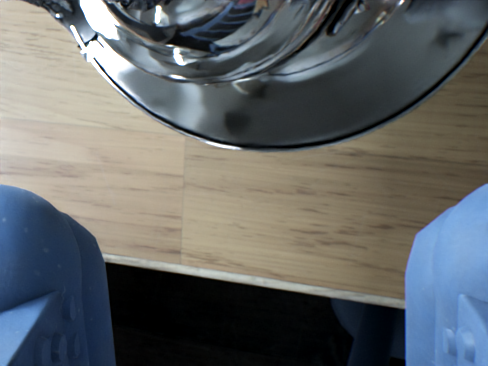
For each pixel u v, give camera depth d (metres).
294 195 0.484
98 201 0.525
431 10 0.342
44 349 0.094
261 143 0.376
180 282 1.329
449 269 0.092
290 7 0.259
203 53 0.266
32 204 0.101
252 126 0.375
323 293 0.493
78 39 0.392
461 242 0.091
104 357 0.107
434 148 0.455
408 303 0.100
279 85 0.365
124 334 1.381
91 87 0.510
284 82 0.364
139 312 1.364
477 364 0.088
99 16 0.279
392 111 0.356
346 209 0.477
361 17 0.335
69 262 0.100
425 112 0.453
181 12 0.241
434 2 0.341
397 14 0.344
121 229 0.524
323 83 0.360
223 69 0.270
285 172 0.483
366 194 0.471
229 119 0.378
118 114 0.508
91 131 0.516
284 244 0.492
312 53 0.345
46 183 0.534
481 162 0.449
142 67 0.279
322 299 1.262
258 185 0.490
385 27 0.346
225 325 1.320
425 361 0.098
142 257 0.523
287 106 0.368
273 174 0.486
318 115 0.365
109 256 0.532
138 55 0.278
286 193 0.486
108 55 0.390
